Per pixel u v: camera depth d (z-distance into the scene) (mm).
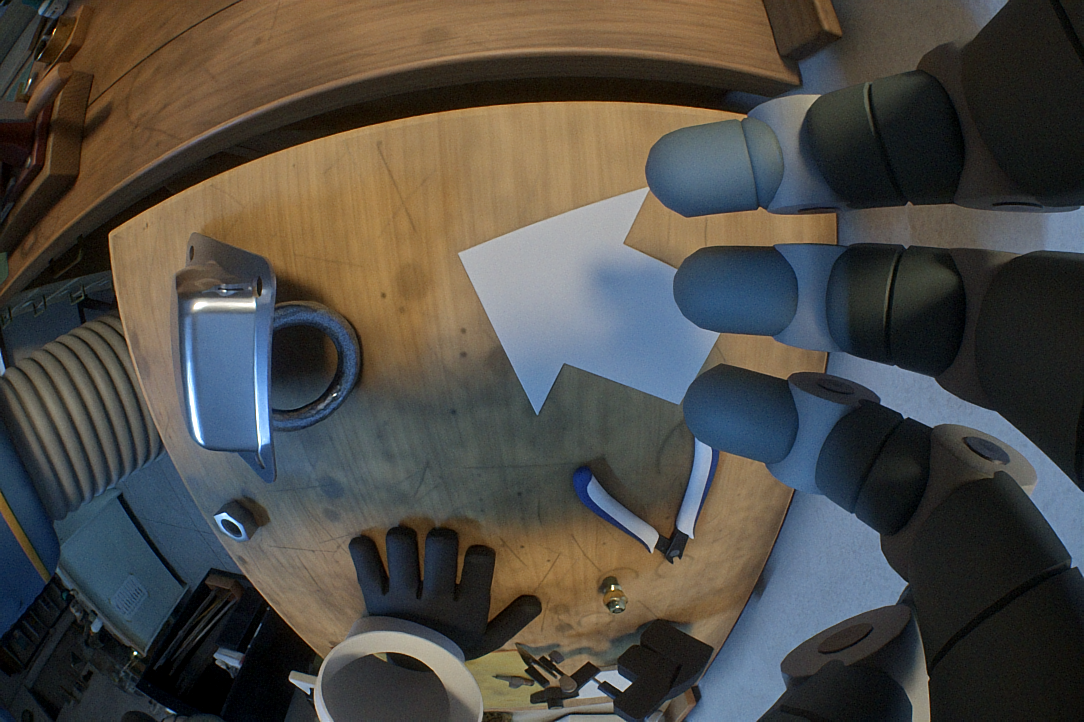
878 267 54
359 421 197
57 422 263
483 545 235
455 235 167
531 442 208
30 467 187
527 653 274
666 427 210
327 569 242
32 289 246
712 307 84
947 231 104
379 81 155
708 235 173
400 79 158
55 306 501
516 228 167
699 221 170
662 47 150
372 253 166
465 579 226
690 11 139
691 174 67
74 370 319
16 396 185
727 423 82
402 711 205
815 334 71
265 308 118
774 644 248
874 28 86
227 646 1059
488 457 209
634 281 178
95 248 408
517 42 147
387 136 146
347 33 133
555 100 281
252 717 784
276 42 127
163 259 151
